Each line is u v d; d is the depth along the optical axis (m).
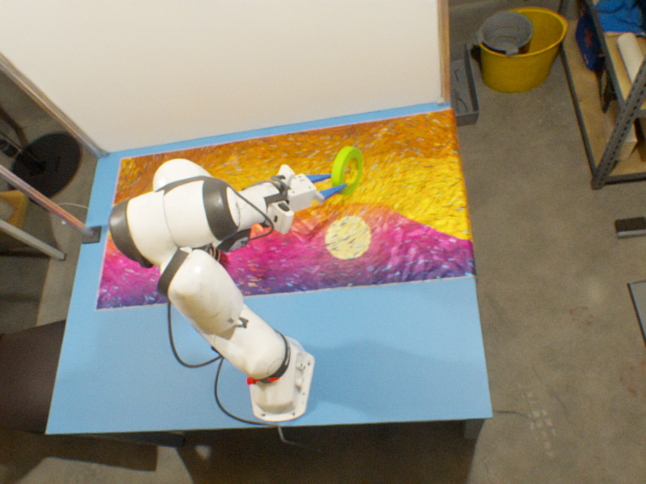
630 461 1.803
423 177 1.563
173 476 2.131
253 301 1.526
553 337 2.021
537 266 2.144
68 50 1.443
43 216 2.803
